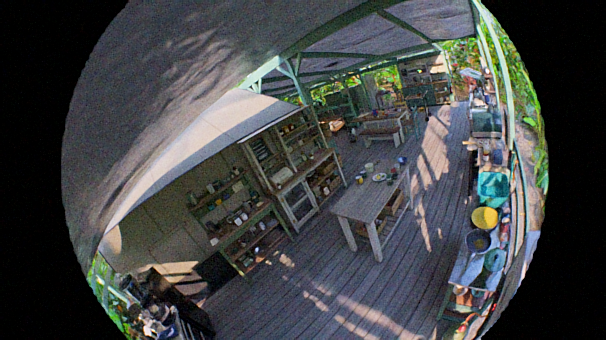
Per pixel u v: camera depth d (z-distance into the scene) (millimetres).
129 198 2071
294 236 3206
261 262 2909
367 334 1385
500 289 383
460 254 959
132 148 542
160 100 457
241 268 2667
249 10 356
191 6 193
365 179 2407
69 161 145
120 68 183
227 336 1777
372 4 1697
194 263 2483
